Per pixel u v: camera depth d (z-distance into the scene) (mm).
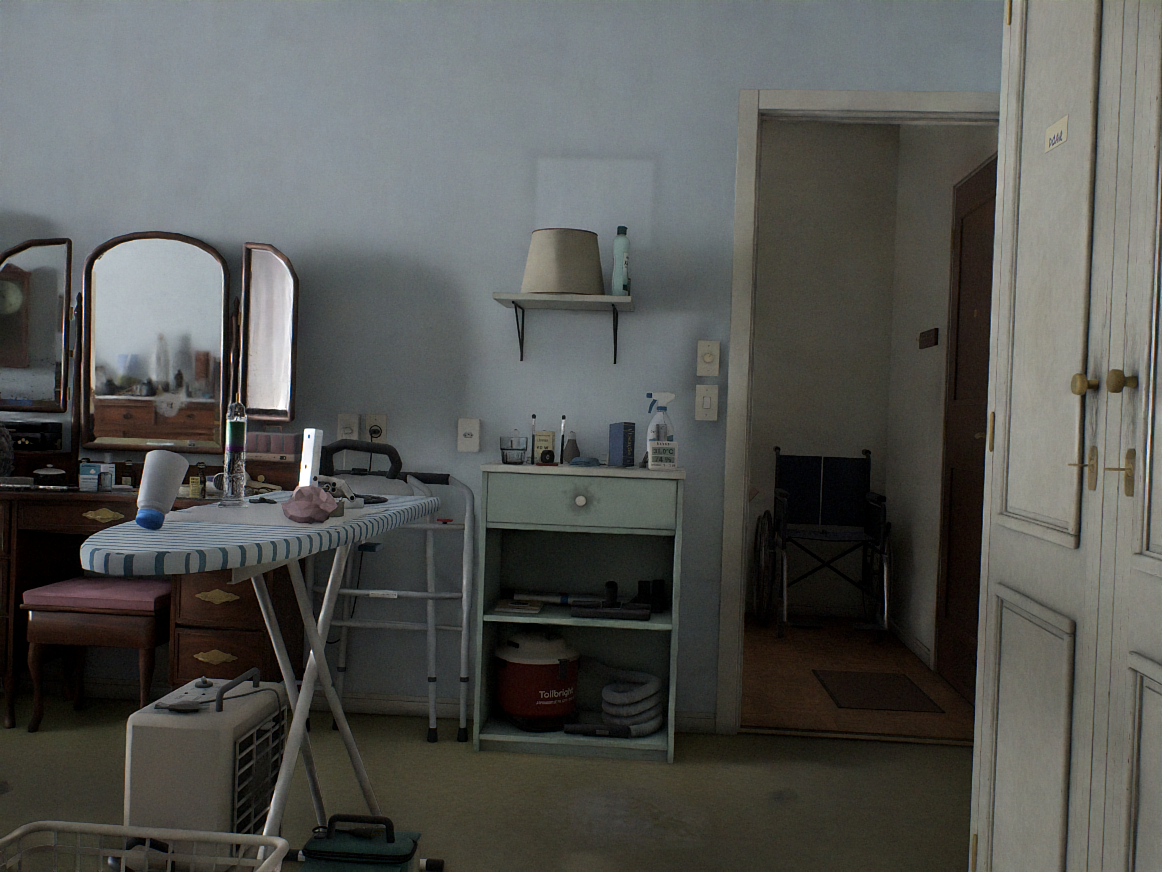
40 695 3426
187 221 3800
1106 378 1370
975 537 4166
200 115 3792
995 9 3571
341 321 3759
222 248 3791
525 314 3708
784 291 5976
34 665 3405
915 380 5313
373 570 3760
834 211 5949
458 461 3732
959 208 4607
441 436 3736
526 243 3705
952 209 4690
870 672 4638
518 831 2749
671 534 3321
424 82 3727
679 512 3315
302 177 3765
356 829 2082
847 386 5954
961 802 3080
